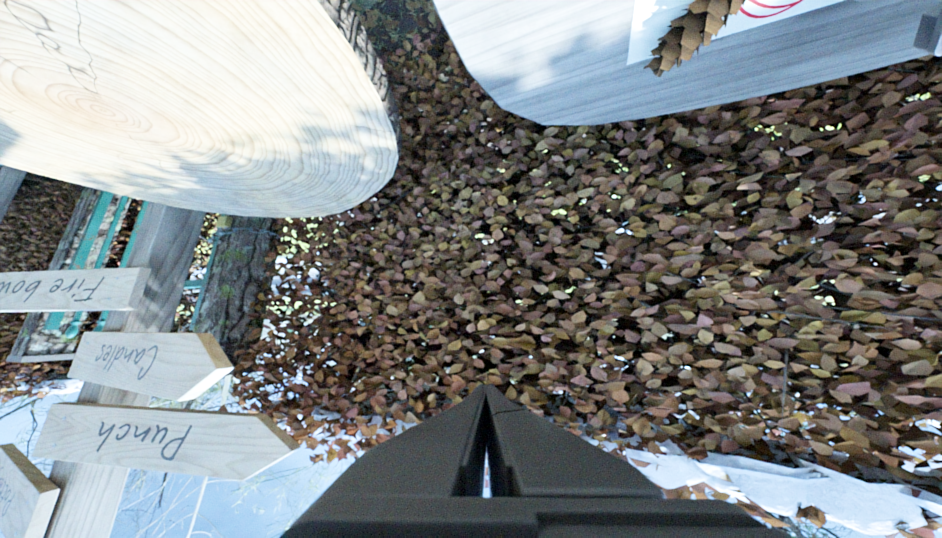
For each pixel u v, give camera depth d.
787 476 0.434
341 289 0.839
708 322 0.515
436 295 0.697
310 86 0.278
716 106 0.589
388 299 0.753
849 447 0.440
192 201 0.532
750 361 0.505
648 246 0.699
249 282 0.903
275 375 0.805
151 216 0.675
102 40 0.233
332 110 0.309
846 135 0.510
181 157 0.394
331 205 0.550
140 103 0.299
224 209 0.568
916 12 0.241
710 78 0.305
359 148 0.375
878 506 0.405
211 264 0.910
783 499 0.433
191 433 0.477
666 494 0.484
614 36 0.261
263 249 0.953
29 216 1.673
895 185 0.502
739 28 0.253
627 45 0.269
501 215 0.687
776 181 0.556
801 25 0.251
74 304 0.605
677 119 0.757
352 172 0.433
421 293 0.704
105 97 0.291
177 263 0.681
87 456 0.500
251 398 0.809
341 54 0.246
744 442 0.489
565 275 0.640
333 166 0.417
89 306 0.597
